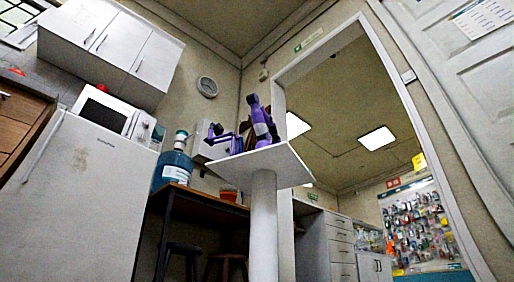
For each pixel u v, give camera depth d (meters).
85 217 0.833
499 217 0.736
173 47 1.998
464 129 0.936
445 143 0.986
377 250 3.637
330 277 1.799
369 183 5.982
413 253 4.419
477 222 0.782
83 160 0.918
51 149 0.840
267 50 2.844
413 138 4.475
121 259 0.859
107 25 1.588
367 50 2.914
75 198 0.835
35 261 0.675
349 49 2.926
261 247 0.961
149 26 1.888
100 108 1.185
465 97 1.026
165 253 1.162
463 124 0.992
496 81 0.950
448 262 3.883
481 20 1.099
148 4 2.413
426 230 4.411
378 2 1.697
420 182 4.935
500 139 0.862
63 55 1.417
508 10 1.031
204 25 2.715
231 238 1.911
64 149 0.877
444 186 0.914
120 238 0.895
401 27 1.505
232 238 1.901
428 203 4.607
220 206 1.441
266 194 1.101
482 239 0.754
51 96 0.906
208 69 2.701
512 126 0.850
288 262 1.502
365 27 1.708
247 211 1.560
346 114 3.963
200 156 1.981
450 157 0.946
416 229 4.578
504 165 0.823
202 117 2.328
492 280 0.697
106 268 0.805
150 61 1.755
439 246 4.100
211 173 2.117
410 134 4.367
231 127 2.555
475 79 1.020
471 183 0.844
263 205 1.069
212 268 1.710
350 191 6.340
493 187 0.777
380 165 5.386
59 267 0.707
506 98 0.901
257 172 1.176
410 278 3.983
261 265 0.917
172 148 1.946
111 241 0.864
